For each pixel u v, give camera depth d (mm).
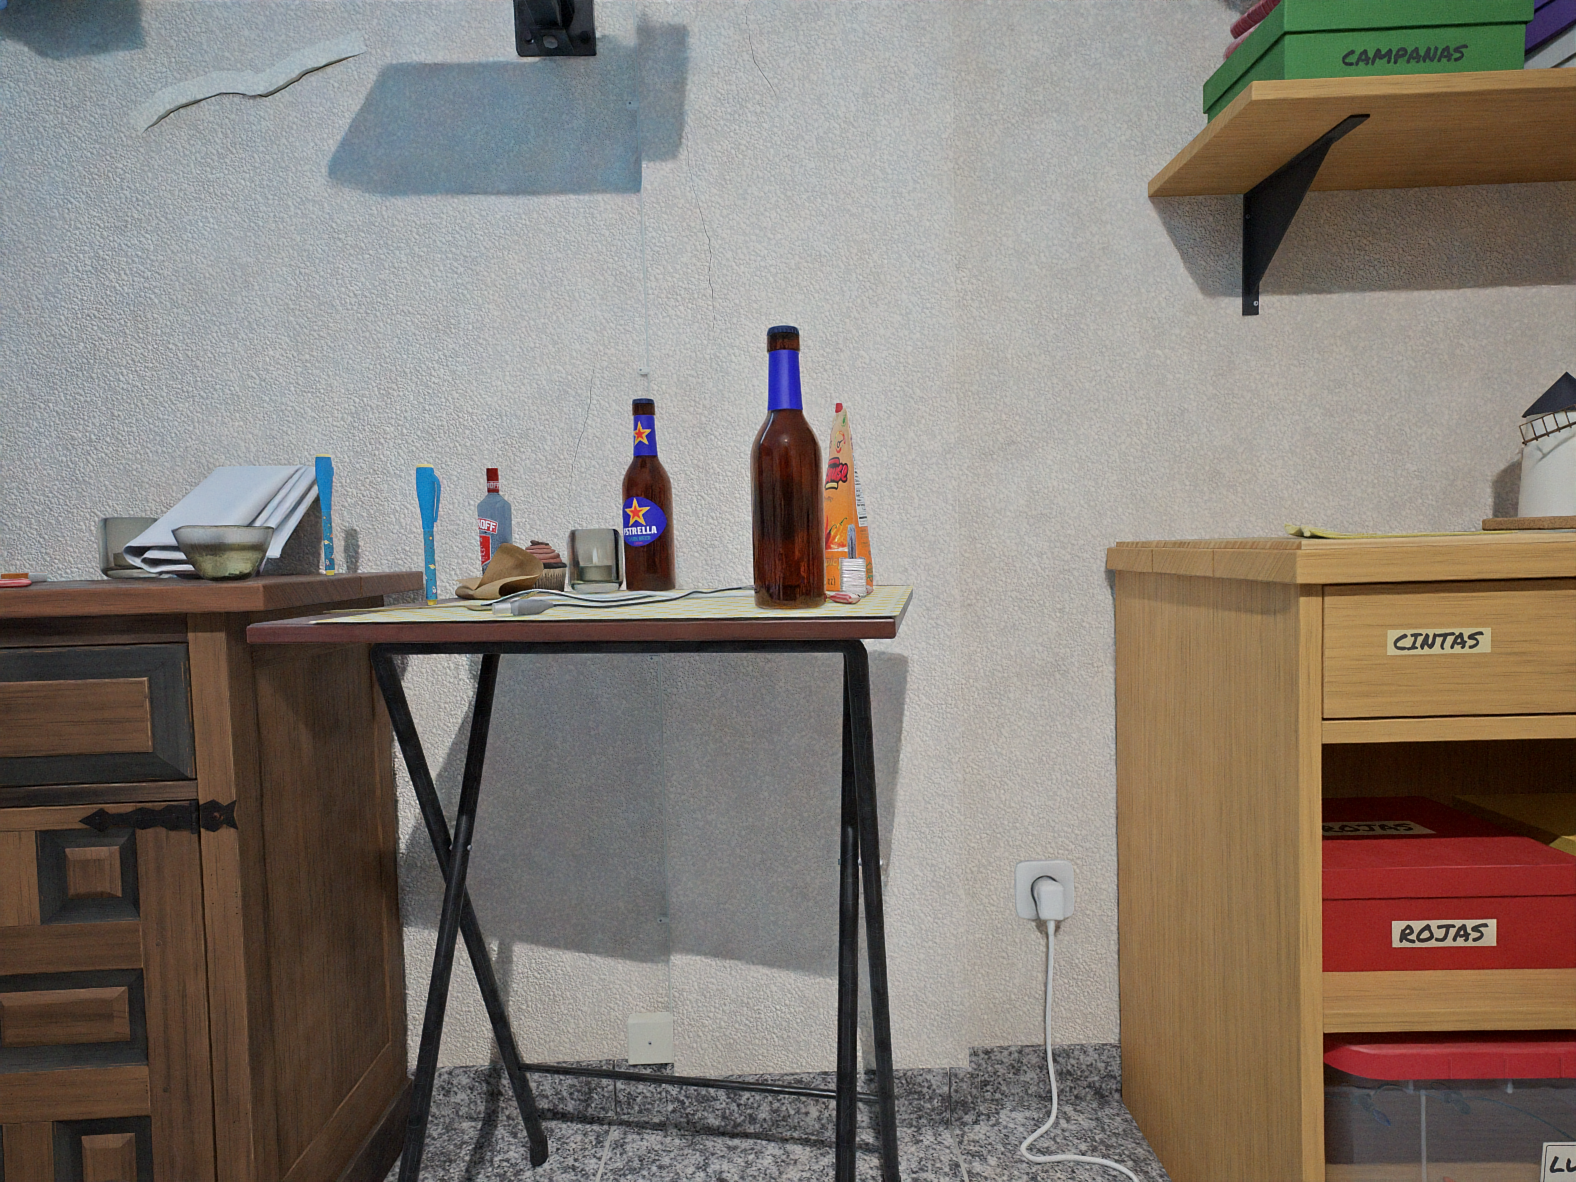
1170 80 1139
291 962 916
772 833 1141
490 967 984
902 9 1086
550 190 1136
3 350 1138
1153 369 1159
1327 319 1159
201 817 821
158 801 827
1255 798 834
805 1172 1078
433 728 1173
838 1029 782
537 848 1184
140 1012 838
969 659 1177
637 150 1135
